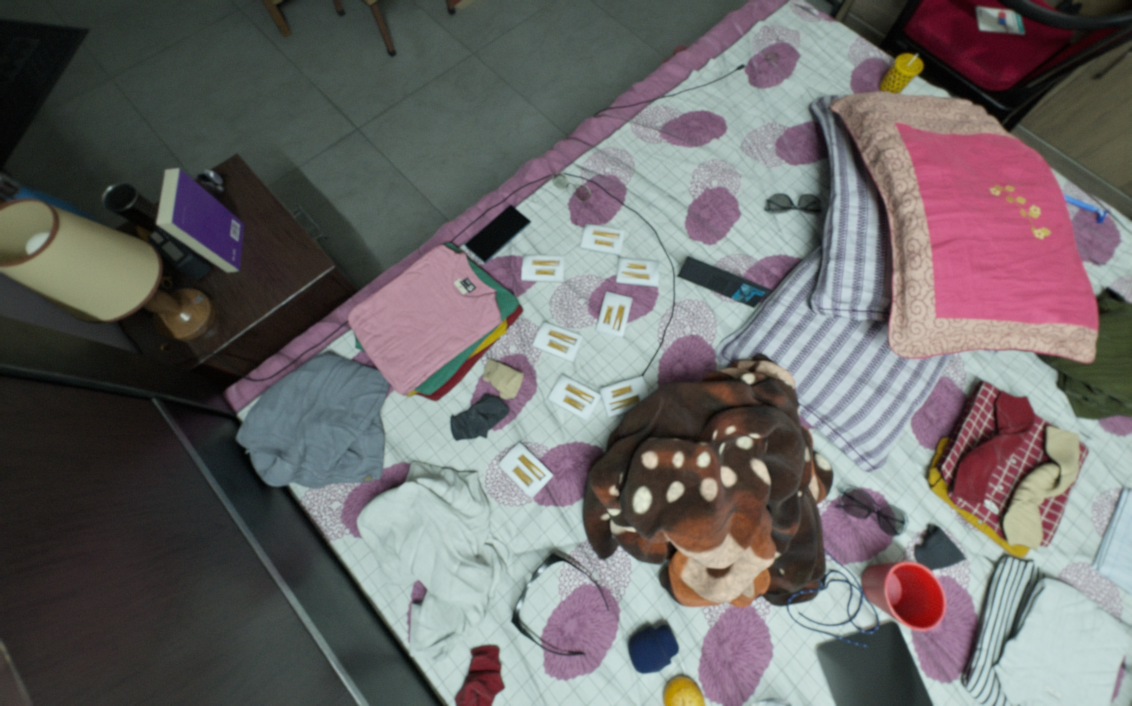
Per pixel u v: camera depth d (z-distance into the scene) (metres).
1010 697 0.814
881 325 0.972
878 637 0.865
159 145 1.803
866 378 0.947
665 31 2.033
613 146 1.220
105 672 0.434
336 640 0.717
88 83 1.894
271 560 0.729
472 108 1.883
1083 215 1.175
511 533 0.920
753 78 1.300
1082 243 1.147
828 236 0.998
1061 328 0.805
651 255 1.119
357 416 0.938
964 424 0.958
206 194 0.988
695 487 0.782
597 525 0.885
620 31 2.029
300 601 0.714
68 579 0.468
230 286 1.054
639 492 0.782
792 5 1.392
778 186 1.188
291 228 1.104
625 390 0.993
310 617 0.705
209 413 0.909
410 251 1.674
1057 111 1.673
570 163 1.200
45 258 0.704
